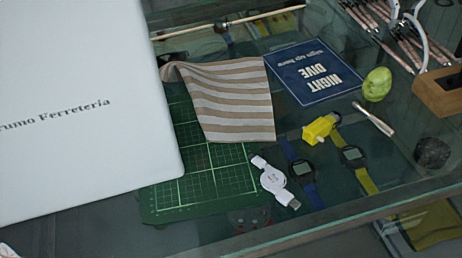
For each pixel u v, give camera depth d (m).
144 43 0.368
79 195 0.498
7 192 0.458
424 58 0.600
